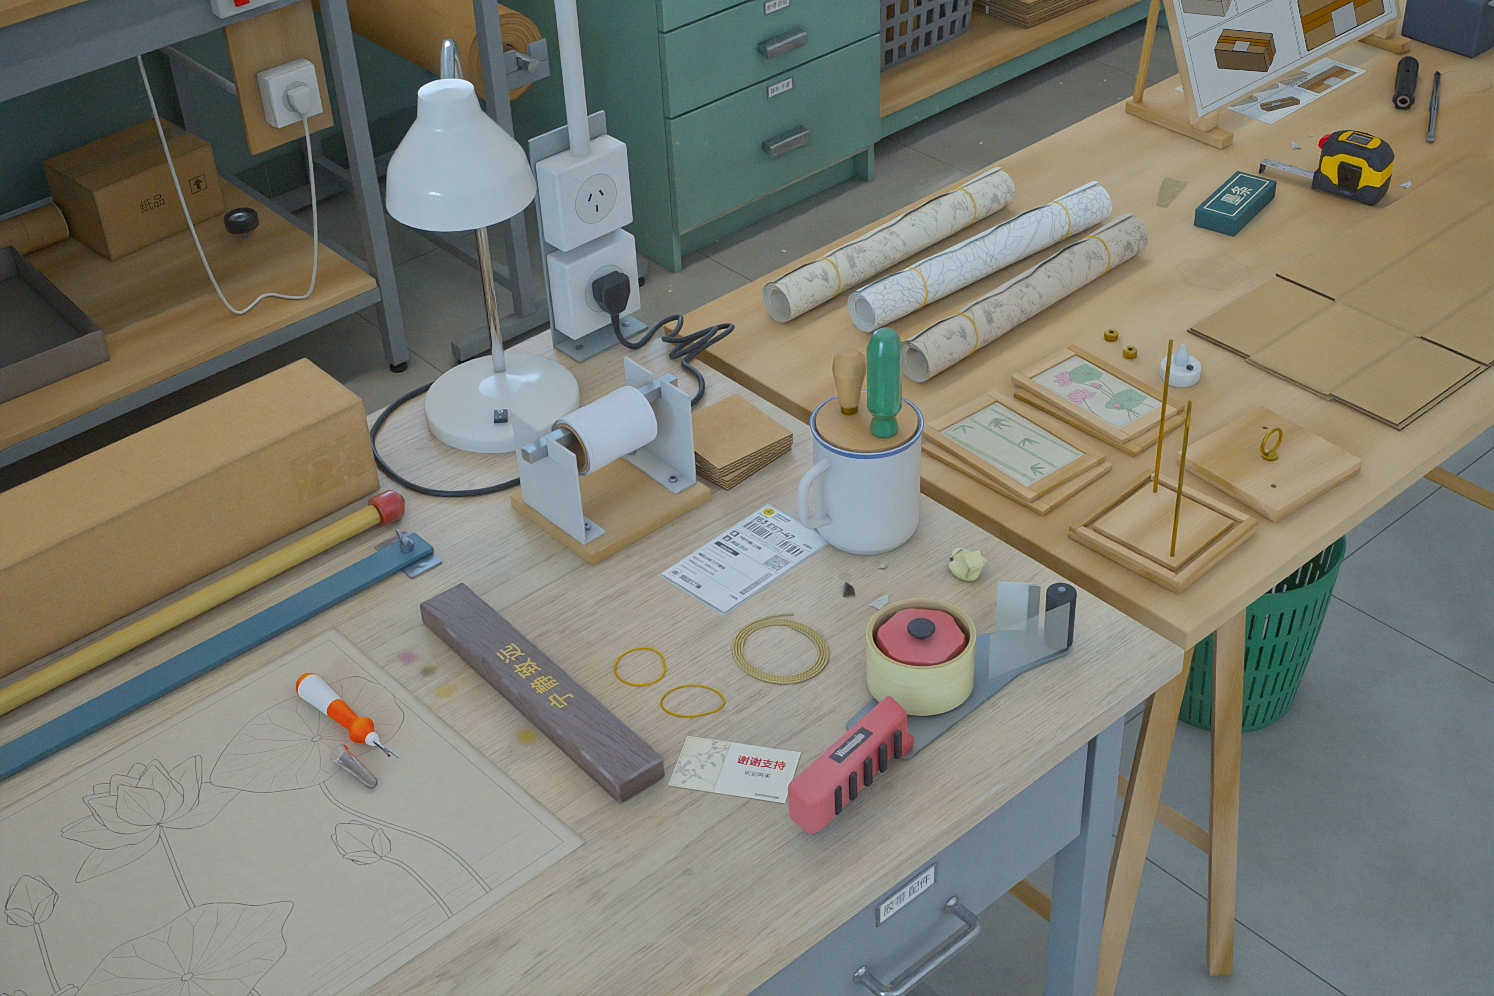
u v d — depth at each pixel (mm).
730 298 2079
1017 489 1761
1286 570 1689
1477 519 2943
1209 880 2158
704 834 1390
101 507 1575
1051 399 1877
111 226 3341
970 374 1939
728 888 1348
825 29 3606
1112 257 2062
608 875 1362
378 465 1779
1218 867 2116
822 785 1361
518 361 1875
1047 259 2025
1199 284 2060
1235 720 1947
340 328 3541
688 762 1449
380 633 1586
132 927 1342
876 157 3999
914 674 1447
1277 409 1867
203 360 3122
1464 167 2232
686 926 1322
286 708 1517
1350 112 2374
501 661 1518
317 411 1676
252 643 1571
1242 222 2145
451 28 3230
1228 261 2097
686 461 1705
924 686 1454
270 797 1438
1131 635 1543
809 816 1357
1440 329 1956
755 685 1515
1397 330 1958
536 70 3200
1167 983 2265
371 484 1737
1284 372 1905
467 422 1795
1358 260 2072
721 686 1516
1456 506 2972
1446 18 2485
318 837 1403
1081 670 1513
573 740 1443
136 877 1379
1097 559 1694
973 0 4258
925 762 1439
